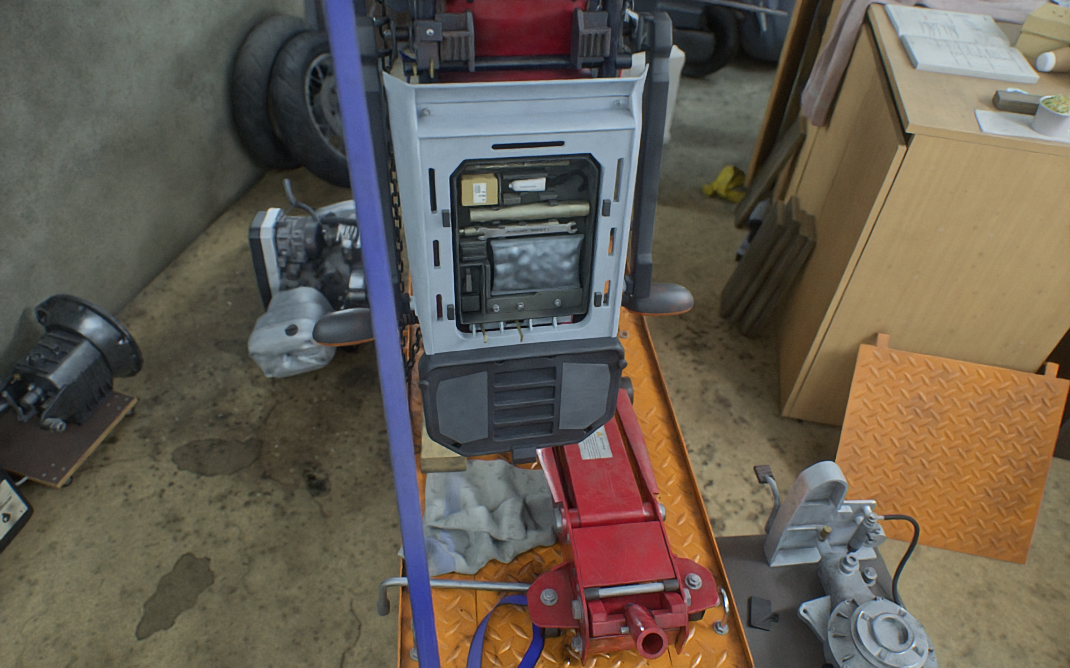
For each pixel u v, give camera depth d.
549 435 1.154
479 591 1.368
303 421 2.320
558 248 0.998
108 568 1.946
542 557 1.421
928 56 1.898
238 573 1.954
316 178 3.296
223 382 2.423
